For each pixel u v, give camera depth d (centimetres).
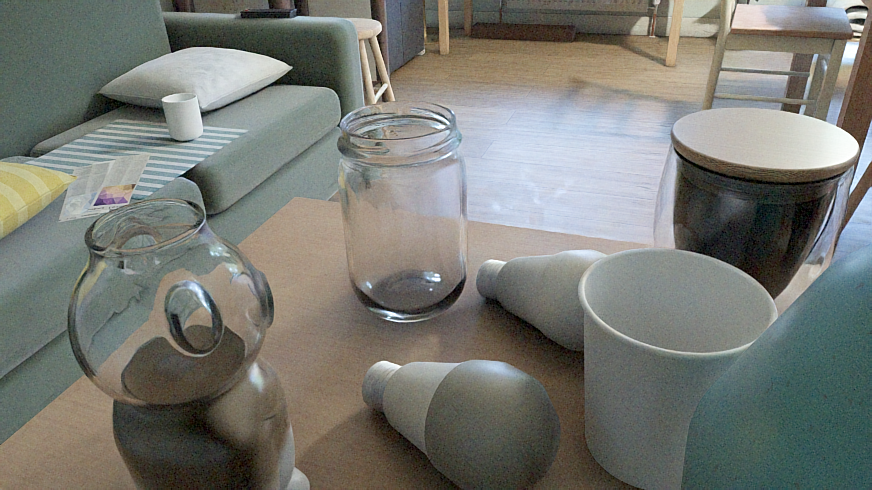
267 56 192.5
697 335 32.6
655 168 236.8
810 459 14.8
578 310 35.5
